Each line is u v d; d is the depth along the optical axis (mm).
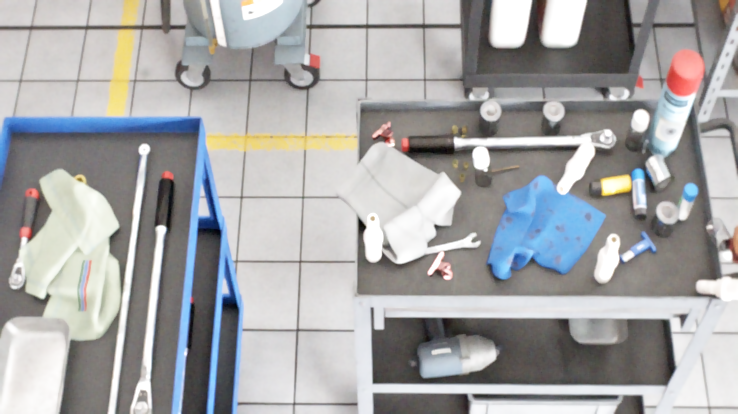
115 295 2073
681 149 2228
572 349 2440
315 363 2943
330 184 3211
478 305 2074
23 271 2105
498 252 2097
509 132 2260
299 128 3309
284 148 3277
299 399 2895
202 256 2535
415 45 3446
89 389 2000
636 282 2088
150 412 1957
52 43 3495
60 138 2268
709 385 2879
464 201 2185
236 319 2853
